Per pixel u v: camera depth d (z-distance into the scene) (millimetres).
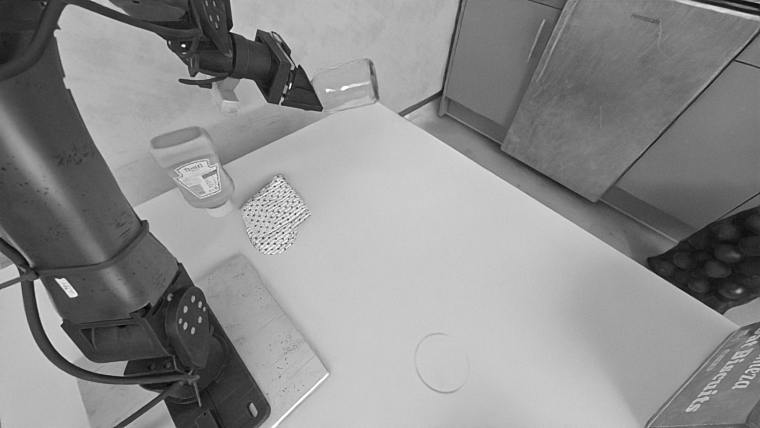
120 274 198
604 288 419
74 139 169
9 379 332
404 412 322
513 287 416
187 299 250
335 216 486
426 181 541
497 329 379
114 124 812
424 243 458
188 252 437
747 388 264
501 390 337
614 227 1415
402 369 348
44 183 157
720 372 314
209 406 301
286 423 313
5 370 337
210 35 347
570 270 435
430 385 338
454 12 1501
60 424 308
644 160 1239
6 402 319
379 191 523
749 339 337
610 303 405
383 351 359
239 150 1126
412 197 516
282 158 570
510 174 1625
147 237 223
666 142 1155
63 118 163
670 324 389
